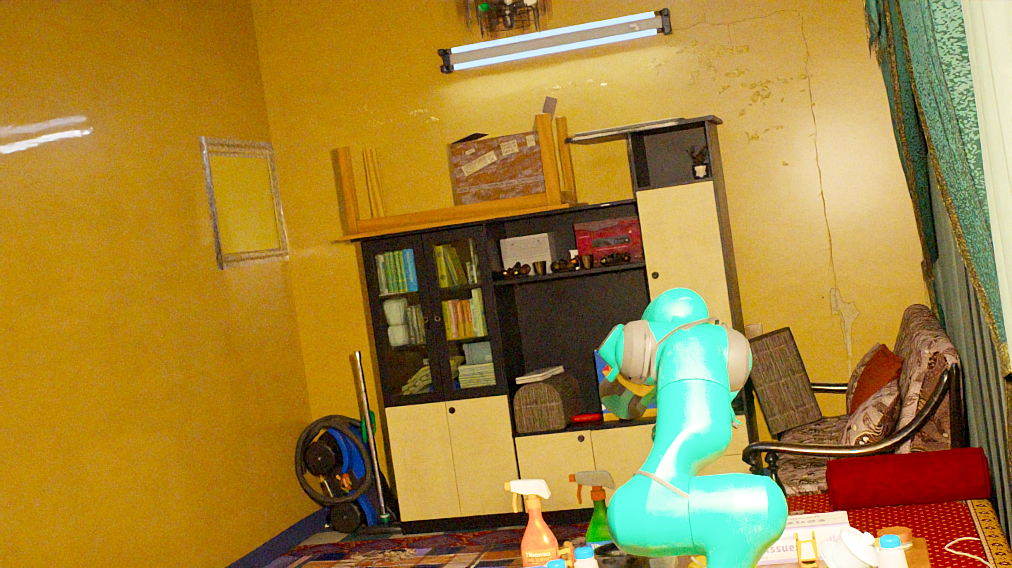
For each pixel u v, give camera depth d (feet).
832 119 21.682
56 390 16.947
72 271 17.633
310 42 23.964
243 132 23.206
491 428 22.073
